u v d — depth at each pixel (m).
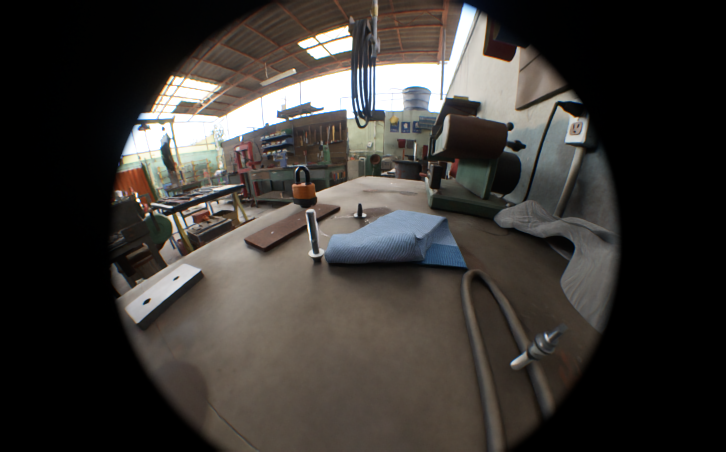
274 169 2.636
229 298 0.100
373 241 0.142
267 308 0.098
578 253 0.104
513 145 0.203
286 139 2.758
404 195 0.397
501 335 0.077
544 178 0.306
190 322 0.075
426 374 0.065
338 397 0.056
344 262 0.140
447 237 0.185
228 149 3.594
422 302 0.108
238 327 0.081
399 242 0.135
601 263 0.068
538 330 0.074
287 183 3.528
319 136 2.741
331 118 2.507
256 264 0.140
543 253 0.161
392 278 0.131
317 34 2.274
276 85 4.692
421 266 0.145
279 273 0.131
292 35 2.302
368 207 0.297
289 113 2.550
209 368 0.055
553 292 0.100
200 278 0.112
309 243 0.178
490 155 0.218
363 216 0.243
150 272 0.860
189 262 0.133
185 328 0.070
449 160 0.563
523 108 0.358
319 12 1.731
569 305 0.084
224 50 2.147
